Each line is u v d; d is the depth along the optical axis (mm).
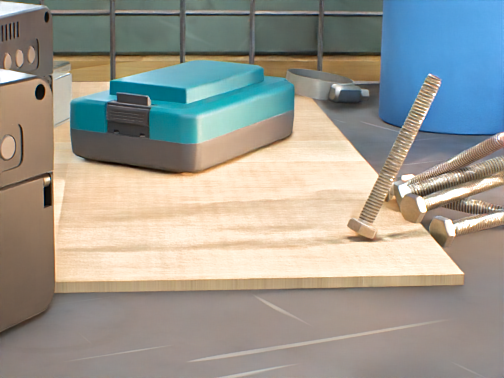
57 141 637
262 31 931
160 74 611
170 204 519
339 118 733
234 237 474
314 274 431
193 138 559
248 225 490
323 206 520
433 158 633
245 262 443
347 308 410
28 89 370
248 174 574
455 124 690
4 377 348
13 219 373
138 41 922
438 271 437
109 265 437
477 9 673
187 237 472
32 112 373
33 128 375
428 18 681
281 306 411
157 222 492
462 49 679
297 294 423
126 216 500
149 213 505
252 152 620
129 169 579
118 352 368
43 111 378
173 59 930
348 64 945
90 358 363
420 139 678
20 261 379
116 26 918
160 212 507
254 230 483
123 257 446
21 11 512
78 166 584
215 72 620
